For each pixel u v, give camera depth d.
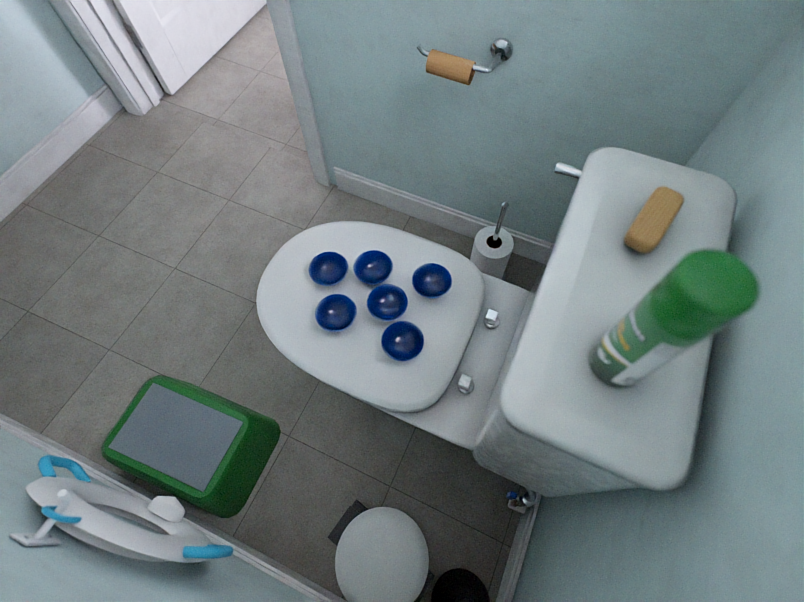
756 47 0.788
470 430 0.863
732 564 0.394
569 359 0.506
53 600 0.483
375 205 1.611
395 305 0.910
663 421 0.475
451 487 1.195
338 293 0.940
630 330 0.408
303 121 1.411
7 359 1.366
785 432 0.393
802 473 0.359
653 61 0.869
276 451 1.239
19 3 1.432
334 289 0.945
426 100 1.164
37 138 1.609
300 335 0.902
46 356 1.369
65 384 1.330
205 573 0.811
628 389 0.490
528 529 1.062
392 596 0.871
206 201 1.624
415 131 1.269
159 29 1.697
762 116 0.713
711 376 0.544
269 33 2.040
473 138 1.201
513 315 0.970
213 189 1.649
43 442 1.173
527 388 0.493
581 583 0.679
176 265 1.506
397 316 0.880
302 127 1.443
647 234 0.540
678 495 0.514
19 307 1.442
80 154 1.725
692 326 0.347
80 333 1.401
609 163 0.634
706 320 0.335
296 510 1.174
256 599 0.810
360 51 1.128
